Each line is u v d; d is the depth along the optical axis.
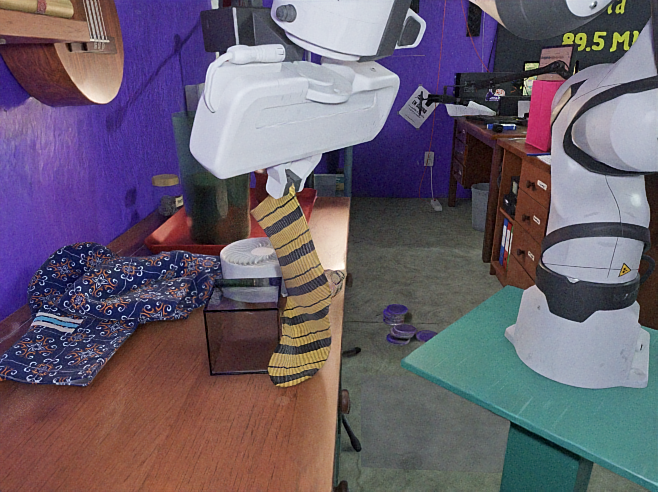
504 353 0.688
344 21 0.316
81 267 0.700
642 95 0.449
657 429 0.543
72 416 0.450
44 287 0.649
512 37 3.710
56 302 0.581
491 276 2.656
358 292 2.484
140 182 1.057
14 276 0.671
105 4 0.706
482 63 3.645
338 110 0.406
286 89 0.339
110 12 0.720
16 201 0.673
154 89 1.123
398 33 0.348
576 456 0.656
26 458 0.402
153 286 0.650
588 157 0.581
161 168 1.169
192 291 0.662
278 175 0.412
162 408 0.459
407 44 0.388
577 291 0.588
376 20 0.323
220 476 0.383
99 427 0.436
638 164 0.473
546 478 0.698
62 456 0.404
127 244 0.882
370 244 3.142
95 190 0.876
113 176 0.940
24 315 0.633
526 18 0.287
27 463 0.397
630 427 0.546
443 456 1.443
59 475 0.385
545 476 0.698
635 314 0.609
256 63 0.326
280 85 0.333
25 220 0.692
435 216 3.705
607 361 0.606
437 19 3.721
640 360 0.653
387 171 4.161
